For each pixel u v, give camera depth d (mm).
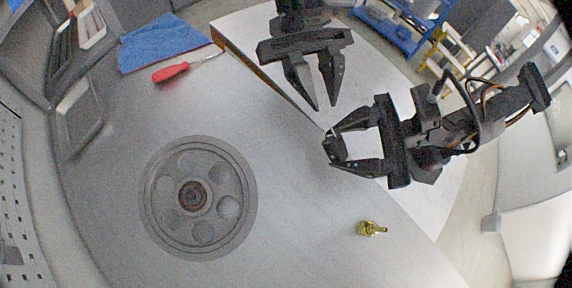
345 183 361
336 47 242
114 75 398
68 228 221
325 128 476
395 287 285
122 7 1131
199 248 231
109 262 241
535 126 845
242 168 276
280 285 281
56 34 403
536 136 799
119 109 364
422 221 411
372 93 541
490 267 980
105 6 305
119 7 1102
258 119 390
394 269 302
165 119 368
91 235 252
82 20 470
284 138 381
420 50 2039
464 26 1340
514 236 881
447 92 1802
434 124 163
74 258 183
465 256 1063
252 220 252
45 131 284
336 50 243
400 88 572
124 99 375
